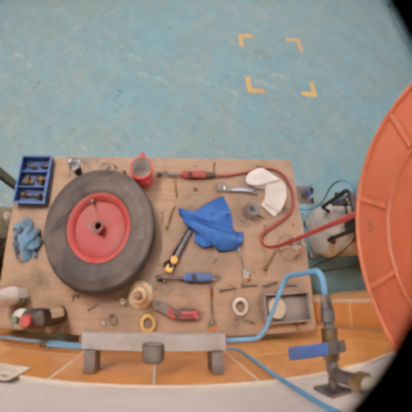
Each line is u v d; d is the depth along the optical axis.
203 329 0.775
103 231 0.818
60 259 0.753
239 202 0.923
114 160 0.972
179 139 2.000
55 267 0.751
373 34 2.579
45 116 2.054
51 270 0.826
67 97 2.123
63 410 0.325
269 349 0.667
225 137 2.014
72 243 0.788
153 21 2.472
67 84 2.173
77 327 0.768
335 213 1.388
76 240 0.813
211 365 0.493
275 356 0.591
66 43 2.352
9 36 2.397
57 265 0.752
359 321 0.784
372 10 2.771
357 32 2.562
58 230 0.786
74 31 2.412
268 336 0.855
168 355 0.644
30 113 2.063
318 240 1.430
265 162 0.982
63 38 2.376
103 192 0.843
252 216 0.880
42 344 0.616
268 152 1.975
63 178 0.942
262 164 0.979
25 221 0.858
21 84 2.172
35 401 0.341
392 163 0.269
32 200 0.905
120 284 0.746
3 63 2.265
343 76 2.297
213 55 2.322
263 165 0.977
